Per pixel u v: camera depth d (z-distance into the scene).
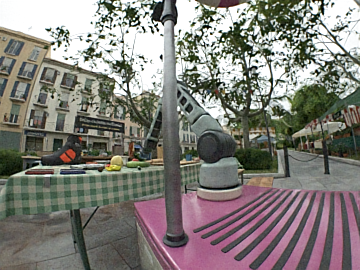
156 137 0.860
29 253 0.438
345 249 0.075
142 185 0.593
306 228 0.158
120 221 1.260
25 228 0.669
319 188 1.456
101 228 1.051
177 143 0.234
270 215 0.245
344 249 0.076
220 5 0.597
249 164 3.951
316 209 0.205
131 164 0.765
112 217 1.337
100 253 0.689
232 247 0.166
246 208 0.316
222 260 0.142
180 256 0.159
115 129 2.740
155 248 0.208
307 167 3.234
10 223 0.629
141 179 0.598
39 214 0.997
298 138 40.537
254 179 1.320
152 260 0.223
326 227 0.136
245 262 0.129
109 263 0.607
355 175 1.370
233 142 0.505
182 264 0.141
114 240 0.887
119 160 0.761
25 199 0.238
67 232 0.846
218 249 0.169
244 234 0.196
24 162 1.106
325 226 0.140
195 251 0.170
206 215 0.307
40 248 0.531
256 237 0.181
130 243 0.876
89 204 0.393
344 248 0.078
